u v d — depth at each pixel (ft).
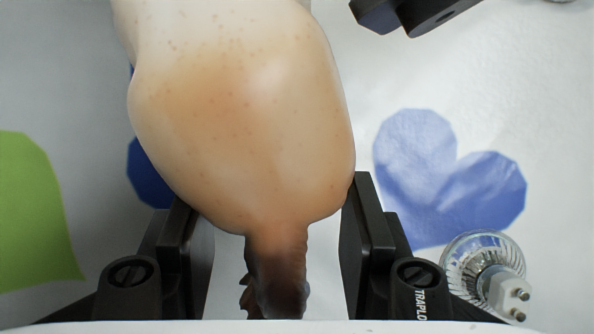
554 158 0.890
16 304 0.923
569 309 0.920
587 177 0.893
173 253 0.351
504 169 0.892
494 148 0.888
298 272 0.410
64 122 0.886
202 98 0.329
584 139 0.886
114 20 0.382
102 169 0.895
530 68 0.873
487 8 0.862
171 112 0.333
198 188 0.365
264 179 0.356
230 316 0.924
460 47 0.869
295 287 0.419
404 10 0.391
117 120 0.885
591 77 0.874
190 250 0.360
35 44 0.871
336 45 0.870
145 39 0.343
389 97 0.879
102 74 0.876
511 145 0.888
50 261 0.913
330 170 0.374
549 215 0.901
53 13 0.865
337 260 0.911
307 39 0.342
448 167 0.892
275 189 0.362
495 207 0.900
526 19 0.864
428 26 0.408
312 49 0.344
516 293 0.756
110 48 0.872
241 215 0.375
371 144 0.888
